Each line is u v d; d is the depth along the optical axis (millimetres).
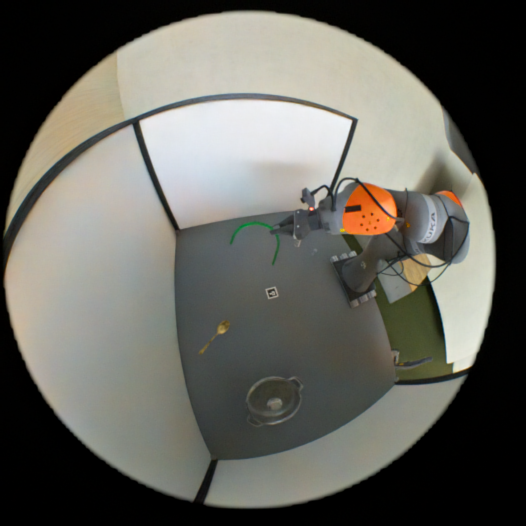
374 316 740
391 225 239
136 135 421
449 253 152
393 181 1283
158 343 496
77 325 154
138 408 206
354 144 871
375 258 589
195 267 925
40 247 76
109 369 196
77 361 110
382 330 682
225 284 871
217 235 1059
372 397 446
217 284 870
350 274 789
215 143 634
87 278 225
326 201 322
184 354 655
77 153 122
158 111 369
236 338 715
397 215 258
